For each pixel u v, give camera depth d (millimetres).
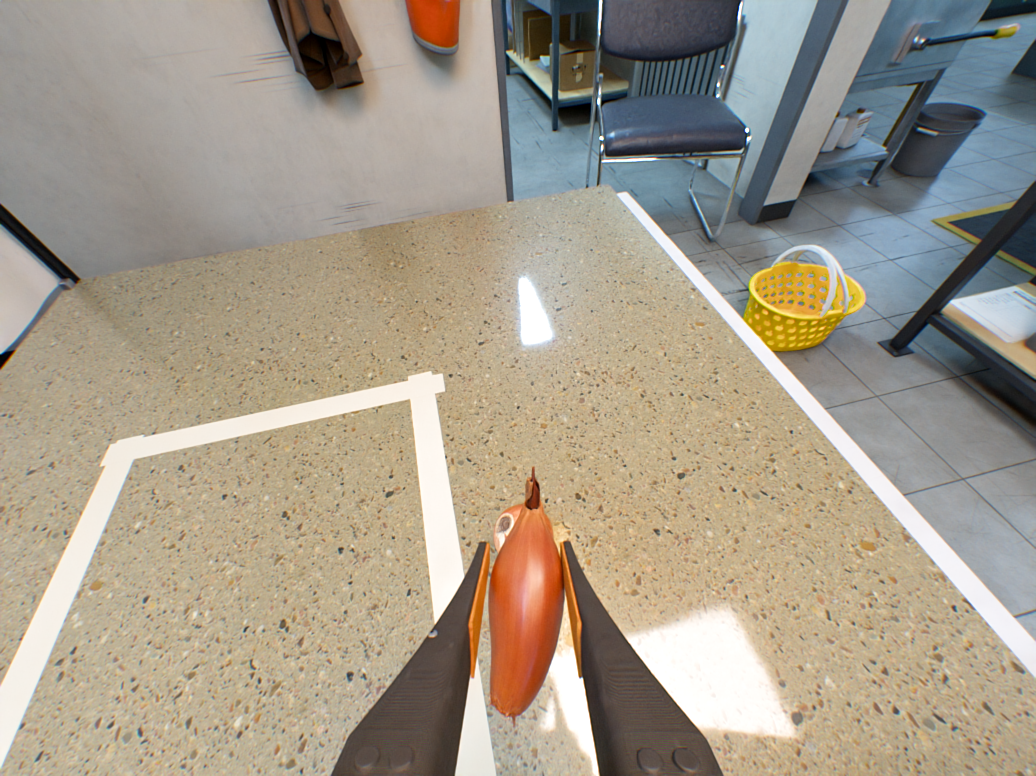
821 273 1614
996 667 383
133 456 609
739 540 472
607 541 482
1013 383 1249
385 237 962
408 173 1630
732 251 2061
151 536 526
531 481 177
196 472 583
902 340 1534
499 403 624
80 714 410
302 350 732
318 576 479
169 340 776
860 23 1592
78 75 1221
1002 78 3297
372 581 472
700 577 450
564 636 424
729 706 379
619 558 469
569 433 581
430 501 529
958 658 389
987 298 1442
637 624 426
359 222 1730
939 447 1310
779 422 568
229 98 1337
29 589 494
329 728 389
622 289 778
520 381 649
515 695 142
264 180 1535
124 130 1338
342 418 627
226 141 1420
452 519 512
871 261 1932
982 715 363
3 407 694
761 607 428
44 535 538
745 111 2227
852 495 496
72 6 1120
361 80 1299
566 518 503
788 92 1806
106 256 1608
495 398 631
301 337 755
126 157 1391
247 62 1283
